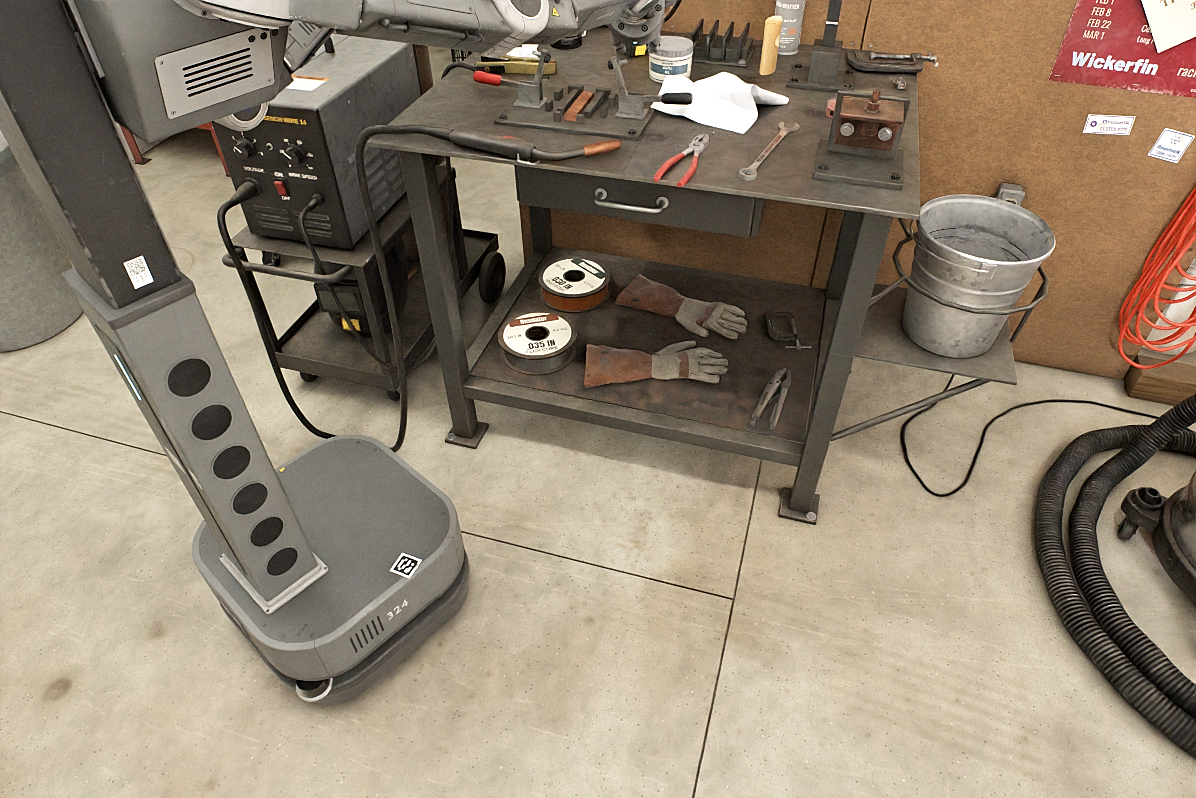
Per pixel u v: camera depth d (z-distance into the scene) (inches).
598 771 55.65
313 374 81.84
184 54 31.43
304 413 83.46
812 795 54.19
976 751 56.19
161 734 57.73
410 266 92.23
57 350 92.01
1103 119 68.81
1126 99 67.20
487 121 58.85
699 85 62.95
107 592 67.00
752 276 91.32
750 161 53.47
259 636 52.69
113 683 60.75
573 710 59.04
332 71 67.54
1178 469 76.05
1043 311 83.19
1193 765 54.93
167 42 30.61
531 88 59.37
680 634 63.69
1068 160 72.14
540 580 67.69
